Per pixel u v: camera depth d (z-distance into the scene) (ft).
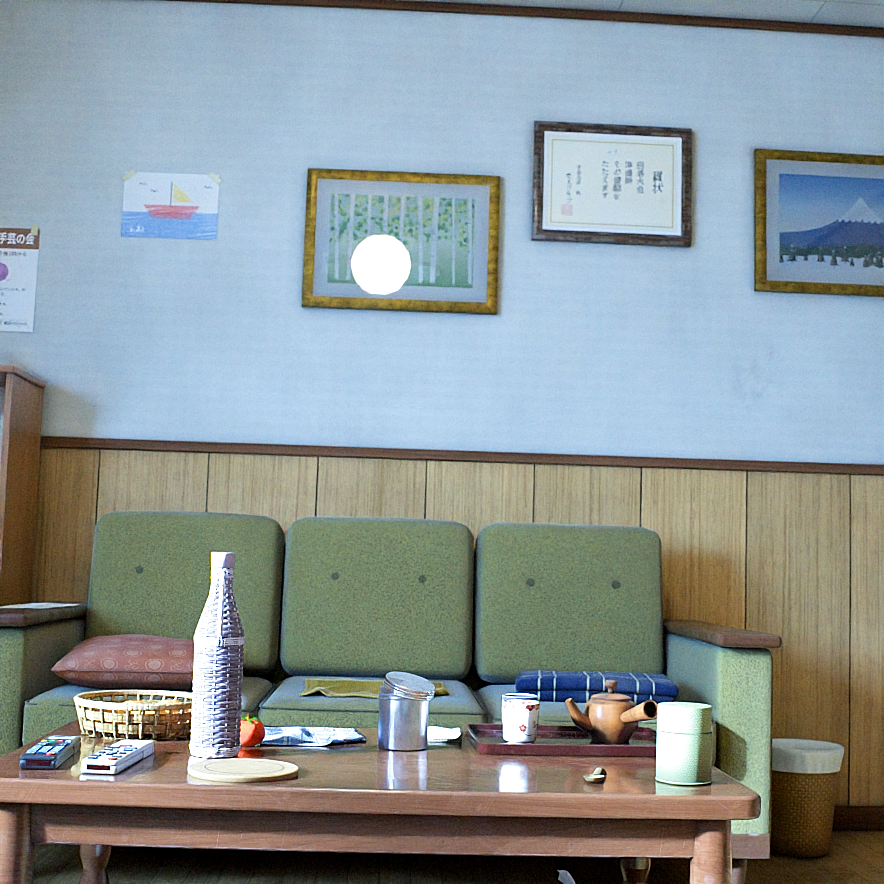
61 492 11.808
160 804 5.457
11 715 8.948
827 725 11.923
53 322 11.964
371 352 12.078
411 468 11.984
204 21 12.331
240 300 12.069
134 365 11.960
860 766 11.898
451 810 5.512
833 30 12.585
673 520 12.051
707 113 12.475
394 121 12.317
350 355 12.065
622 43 12.507
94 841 5.563
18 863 5.491
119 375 11.943
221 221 12.137
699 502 12.080
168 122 12.211
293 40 12.353
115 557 10.771
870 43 12.634
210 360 11.998
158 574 10.755
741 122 12.483
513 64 12.432
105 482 11.837
